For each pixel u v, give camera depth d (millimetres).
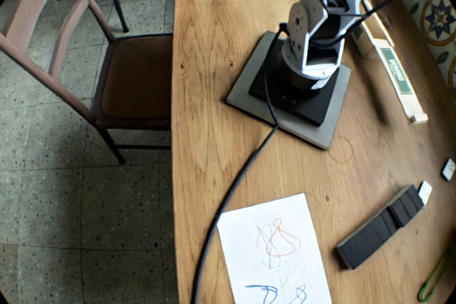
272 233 369
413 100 417
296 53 352
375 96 467
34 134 1170
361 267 355
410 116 403
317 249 363
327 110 432
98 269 980
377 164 417
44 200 1061
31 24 451
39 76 476
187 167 397
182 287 336
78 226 1036
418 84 491
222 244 360
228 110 434
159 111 740
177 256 351
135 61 795
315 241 367
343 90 449
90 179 1114
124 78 771
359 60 496
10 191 1057
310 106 415
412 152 430
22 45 424
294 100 408
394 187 404
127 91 754
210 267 349
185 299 331
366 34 467
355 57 498
